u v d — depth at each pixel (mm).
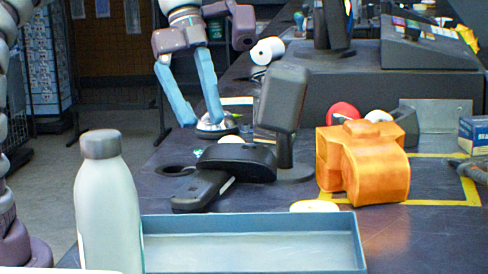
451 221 1103
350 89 1549
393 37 1538
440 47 1534
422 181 1264
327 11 1534
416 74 1506
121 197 768
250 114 1739
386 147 1177
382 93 1536
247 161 1234
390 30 1616
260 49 2239
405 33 1544
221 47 6775
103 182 761
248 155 1244
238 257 1036
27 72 5007
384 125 1234
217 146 1282
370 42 1846
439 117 1523
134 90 6961
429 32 1698
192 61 6883
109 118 6080
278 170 1321
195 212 1187
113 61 7072
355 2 2894
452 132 1501
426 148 1426
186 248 1076
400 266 983
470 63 1490
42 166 5048
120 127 5800
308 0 3715
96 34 7014
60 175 4842
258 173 1259
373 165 1148
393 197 1171
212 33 6496
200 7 1523
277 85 1243
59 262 1075
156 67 1492
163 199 1274
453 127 1523
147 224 1121
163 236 1121
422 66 1516
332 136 1205
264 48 2230
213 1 6221
